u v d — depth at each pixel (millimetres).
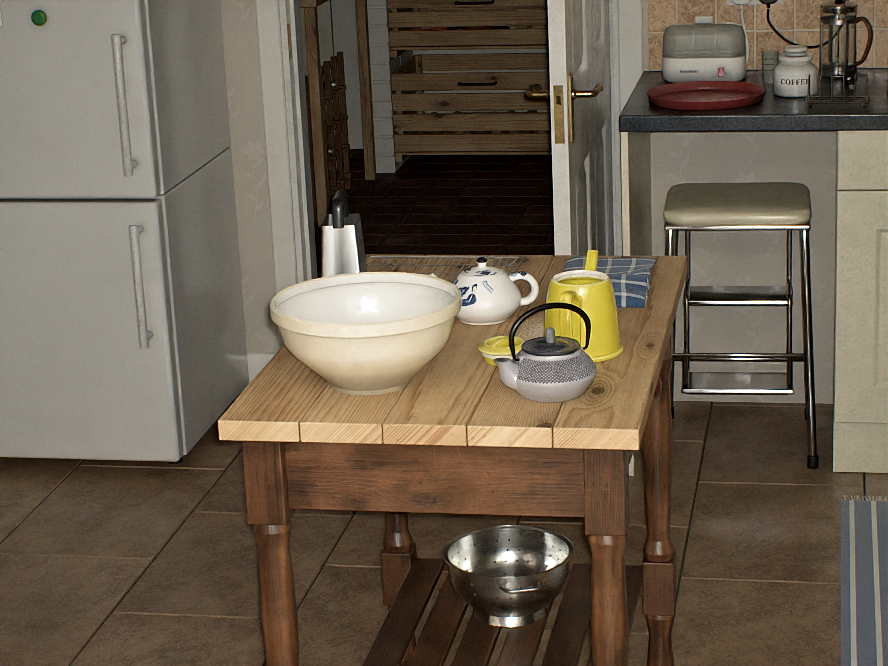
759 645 4049
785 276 5344
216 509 4886
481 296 3320
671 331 3694
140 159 4870
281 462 2988
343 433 2920
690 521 4692
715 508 4752
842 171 4653
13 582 4516
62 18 4801
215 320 5379
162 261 4949
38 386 5102
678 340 5451
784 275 5344
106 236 4946
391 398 3012
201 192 5246
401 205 7880
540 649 4075
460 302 3030
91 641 4204
